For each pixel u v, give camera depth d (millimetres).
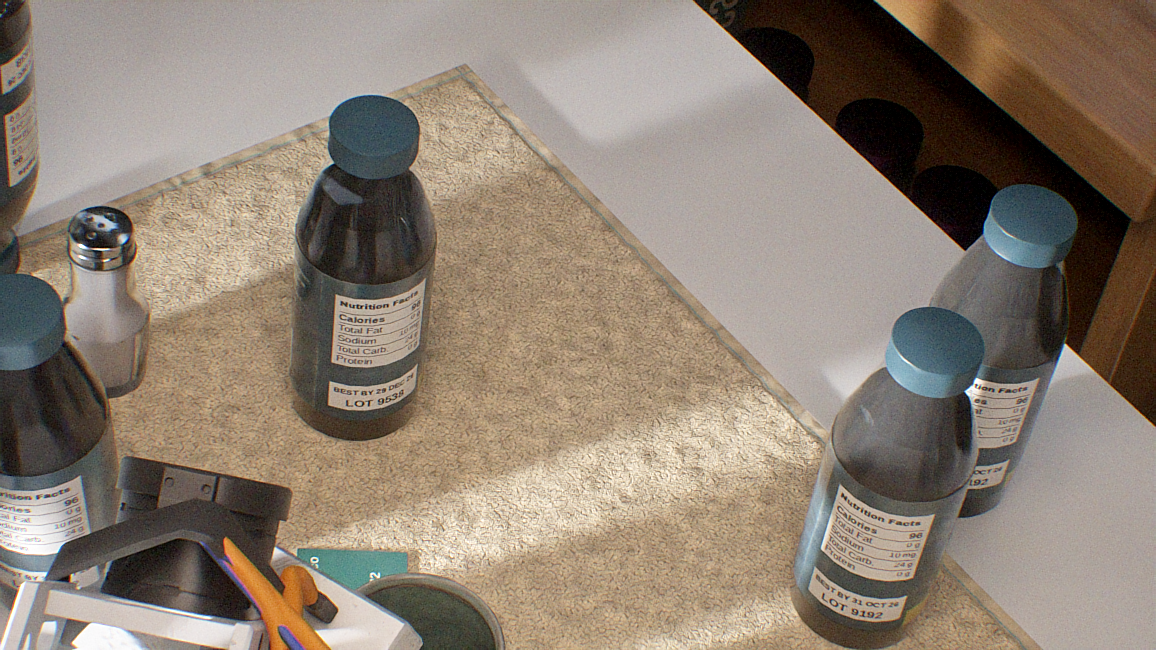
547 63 1495
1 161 1231
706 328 1354
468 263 1366
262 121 1430
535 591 1218
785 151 1466
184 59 1458
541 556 1233
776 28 2091
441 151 1425
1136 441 1341
